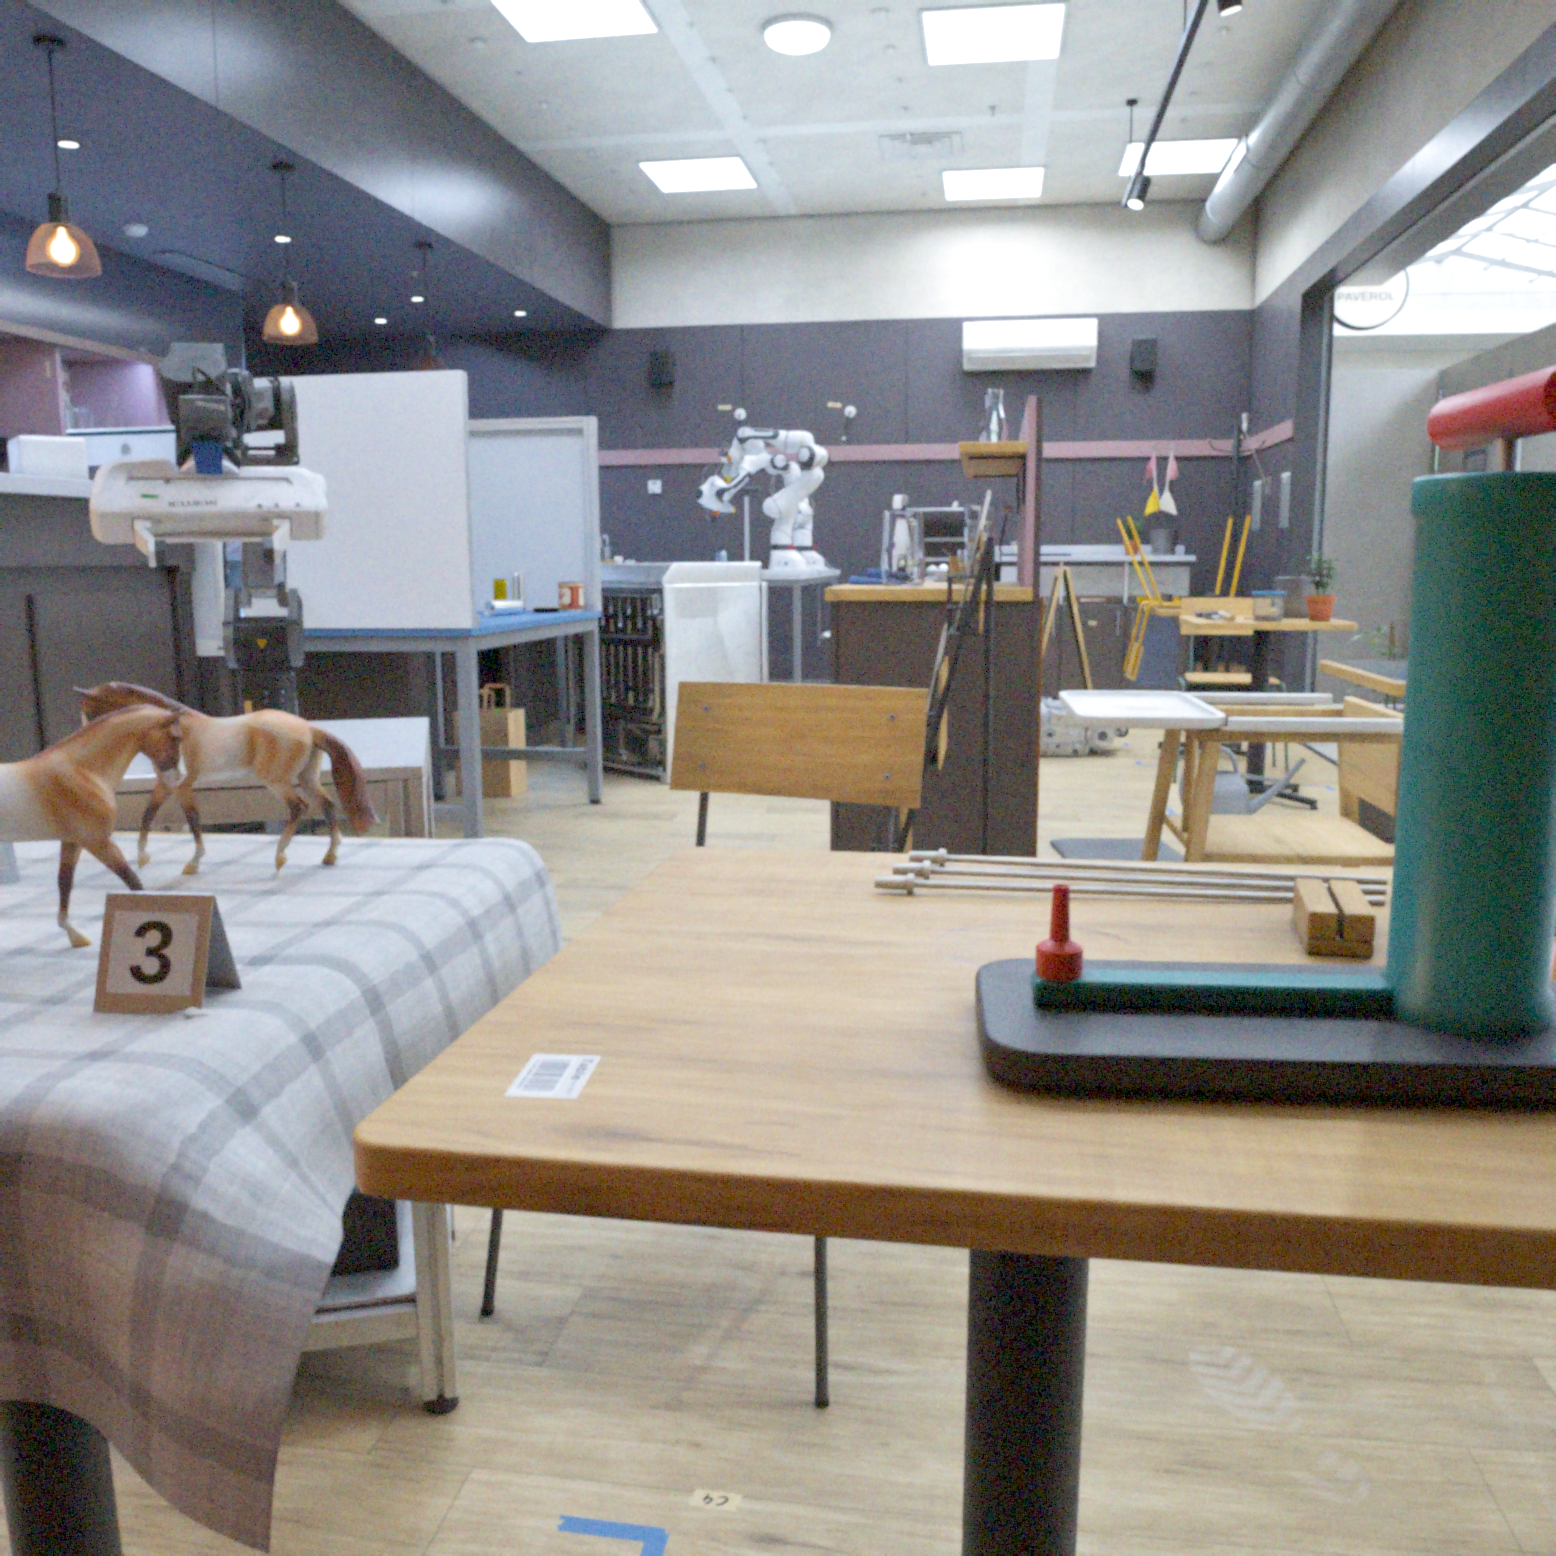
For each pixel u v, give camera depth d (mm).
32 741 3405
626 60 6086
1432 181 5015
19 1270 594
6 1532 1329
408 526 3983
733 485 7682
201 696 4146
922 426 9001
